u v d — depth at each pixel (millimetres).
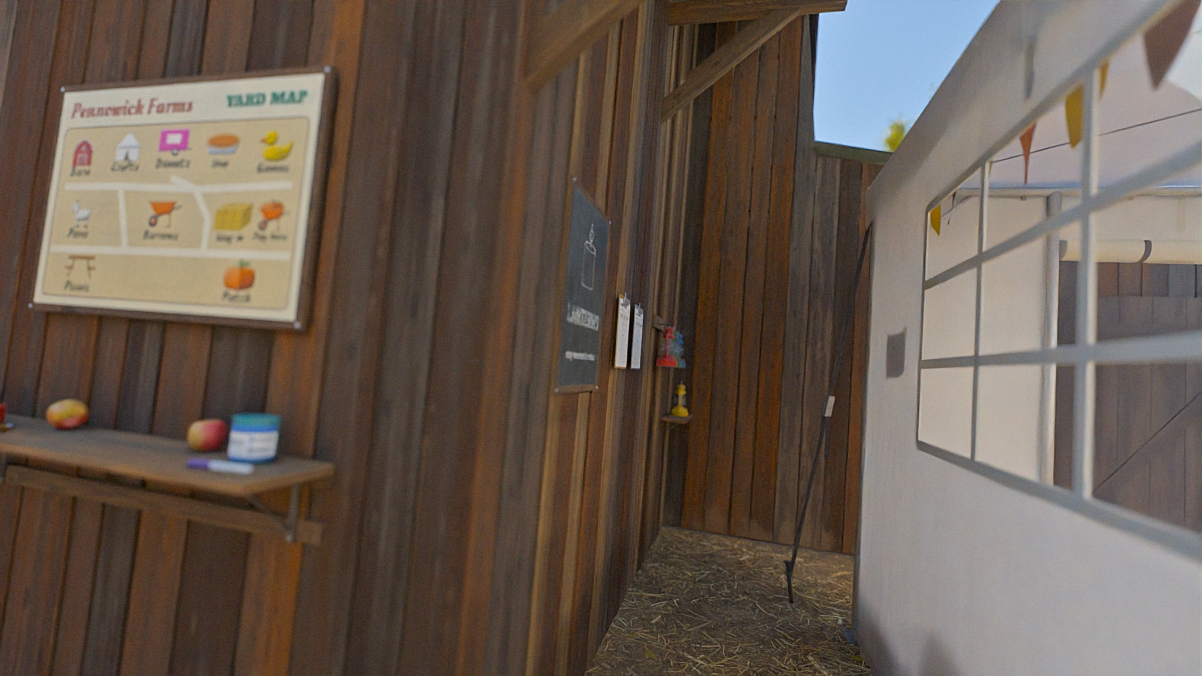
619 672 2298
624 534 2868
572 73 1602
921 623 1869
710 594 3190
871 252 2924
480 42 1261
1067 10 1222
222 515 1316
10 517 1530
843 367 4225
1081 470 1058
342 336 1293
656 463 3918
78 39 1625
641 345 3005
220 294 1354
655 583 3286
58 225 1526
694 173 4656
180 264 1397
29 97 1658
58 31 1659
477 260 1215
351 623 1225
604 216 1992
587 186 1831
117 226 1466
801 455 4249
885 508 2390
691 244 4611
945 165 1904
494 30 1254
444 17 1298
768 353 4377
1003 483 1357
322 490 1271
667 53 3244
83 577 1441
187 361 1410
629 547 3050
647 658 2427
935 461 1835
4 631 1499
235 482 1023
